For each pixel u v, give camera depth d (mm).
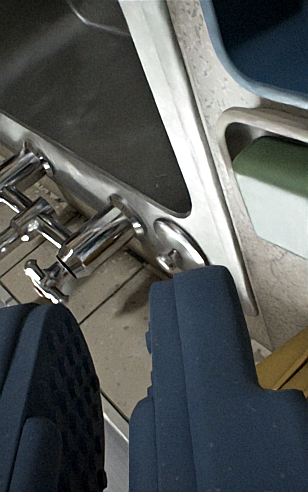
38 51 671
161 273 587
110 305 583
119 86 569
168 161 467
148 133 501
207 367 51
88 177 537
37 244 686
